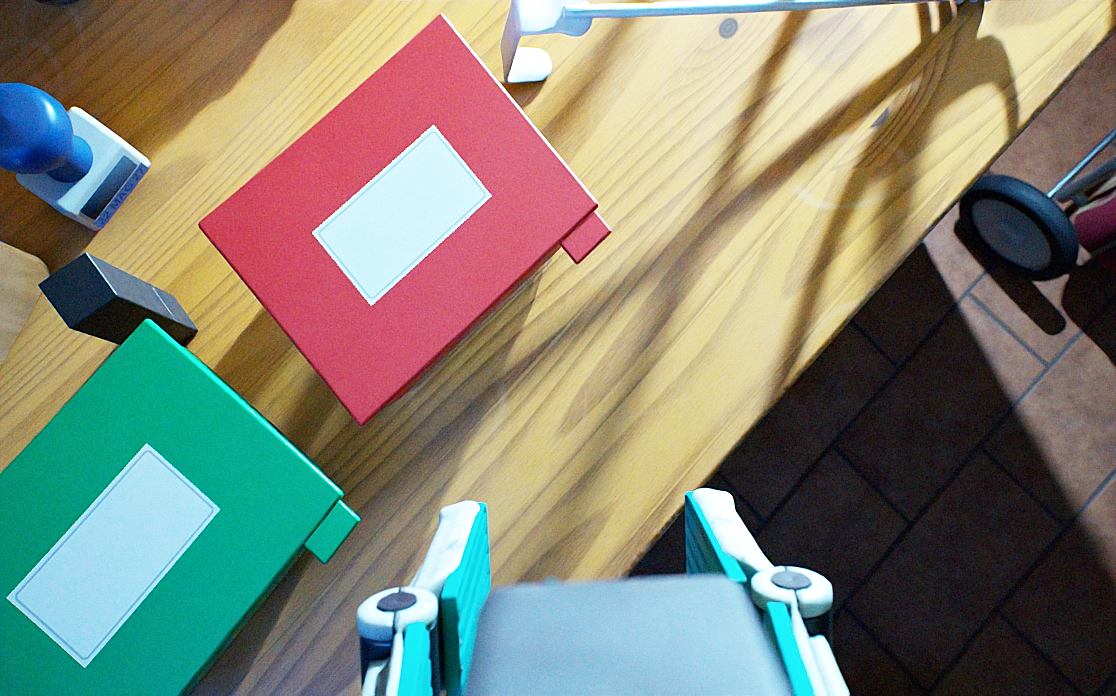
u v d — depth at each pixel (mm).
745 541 217
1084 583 1303
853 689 1279
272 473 373
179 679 362
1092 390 1342
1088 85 1407
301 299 384
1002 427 1333
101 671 363
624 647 88
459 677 199
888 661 1285
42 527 370
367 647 186
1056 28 479
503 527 440
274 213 389
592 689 81
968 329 1353
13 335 447
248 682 429
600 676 83
